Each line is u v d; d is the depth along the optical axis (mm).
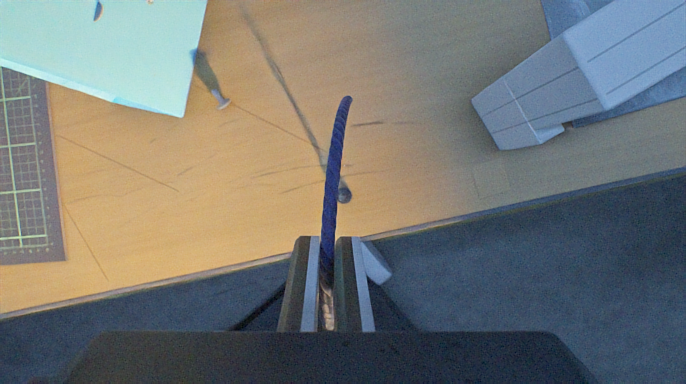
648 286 1098
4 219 391
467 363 66
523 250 1111
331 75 371
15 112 385
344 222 378
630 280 1100
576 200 1096
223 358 65
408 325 1030
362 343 69
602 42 185
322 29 369
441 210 372
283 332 71
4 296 400
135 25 289
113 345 67
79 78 252
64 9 229
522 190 368
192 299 1167
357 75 370
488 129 362
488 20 361
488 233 1113
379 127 371
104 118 384
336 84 371
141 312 1178
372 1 365
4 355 1209
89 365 63
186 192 384
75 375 61
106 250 391
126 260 391
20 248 392
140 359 64
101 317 1185
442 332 72
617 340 1111
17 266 397
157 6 307
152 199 386
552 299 1114
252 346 68
